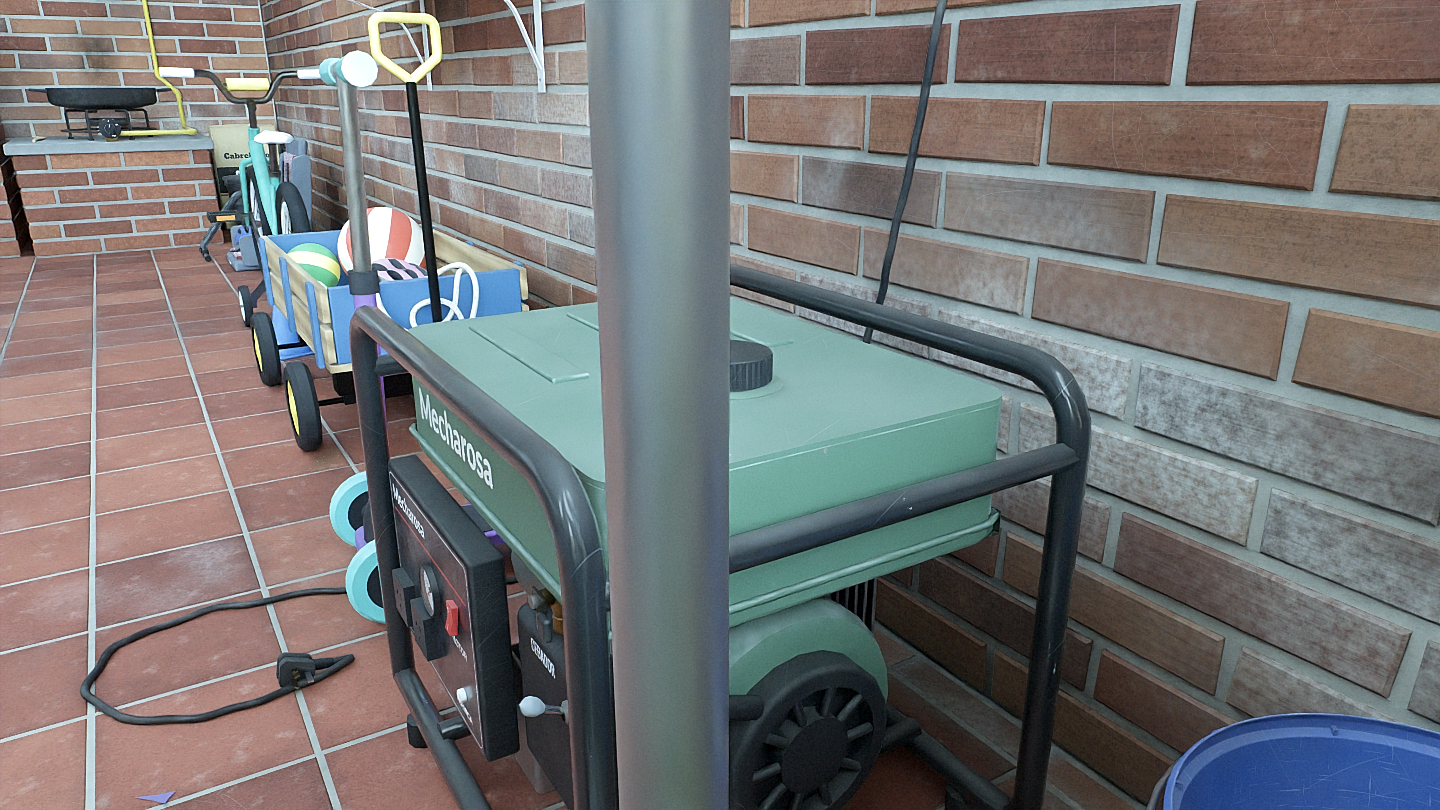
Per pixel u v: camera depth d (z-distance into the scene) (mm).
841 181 1122
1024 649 999
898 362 792
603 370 229
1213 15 721
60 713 1041
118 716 1023
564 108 1756
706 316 218
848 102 1086
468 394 623
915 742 922
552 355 798
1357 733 617
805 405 685
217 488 1622
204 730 1013
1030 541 973
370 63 988
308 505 1556
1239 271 736
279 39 4222
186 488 1622
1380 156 641
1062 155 854
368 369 921
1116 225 820
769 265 1277
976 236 965
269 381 2126
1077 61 827
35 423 1935
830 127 1120
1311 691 745
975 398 700
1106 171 826
